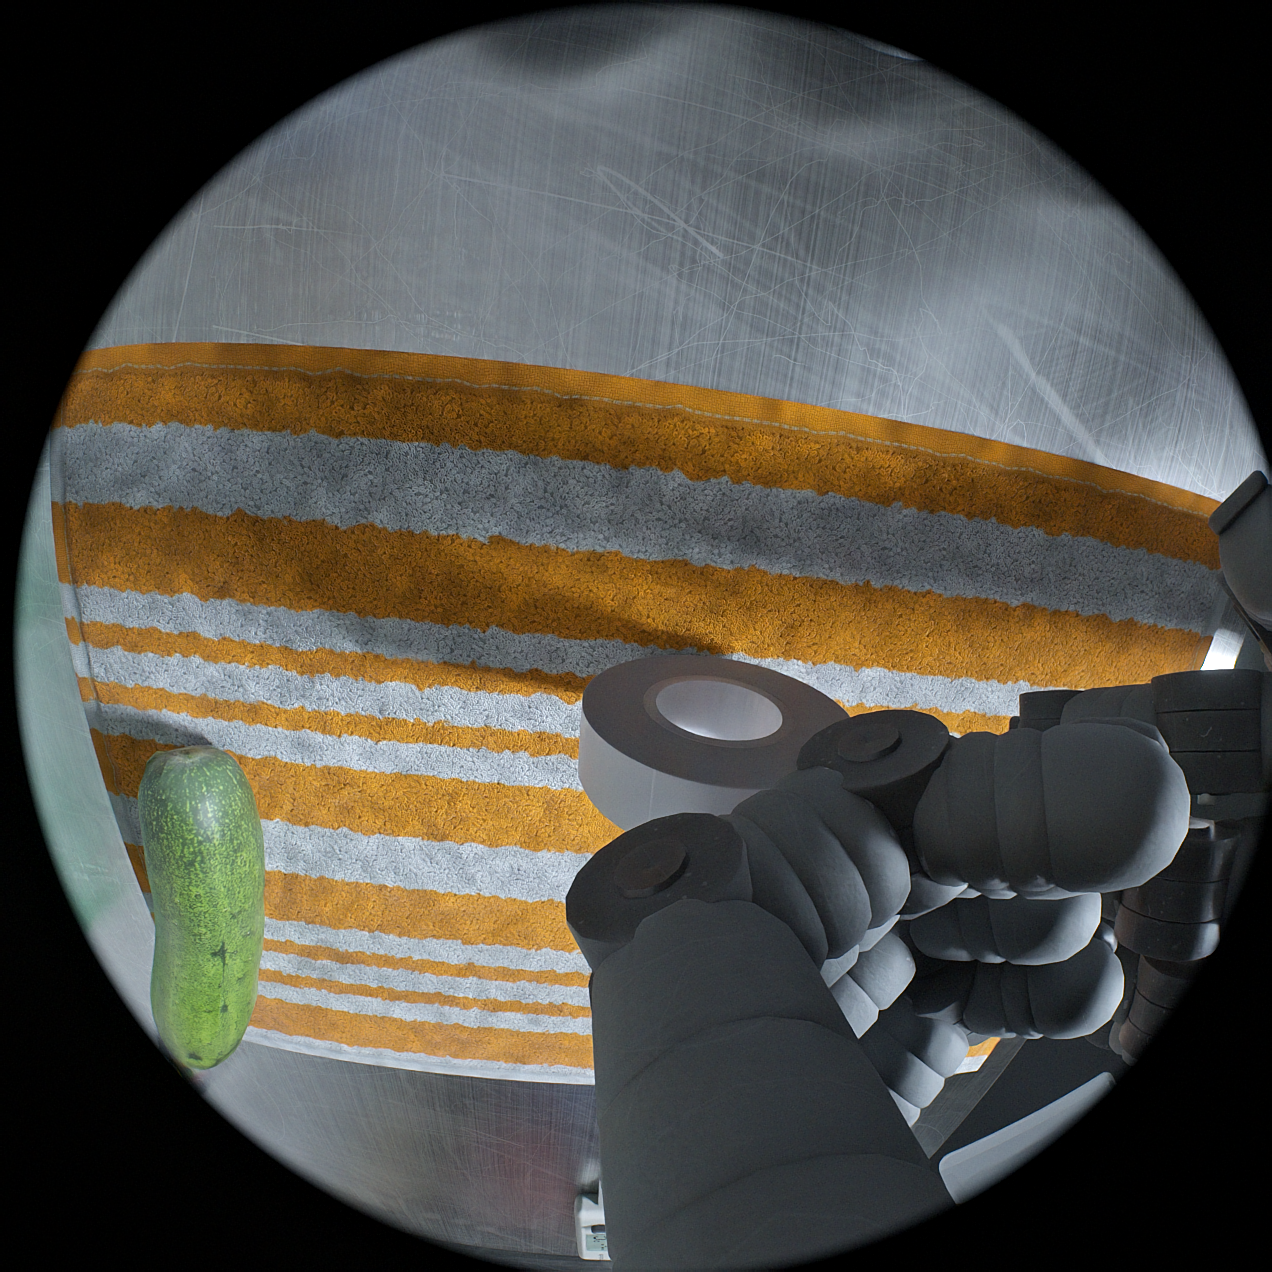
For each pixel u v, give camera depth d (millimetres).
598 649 176
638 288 144
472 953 221
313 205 131
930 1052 63
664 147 132
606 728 128
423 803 193
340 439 150
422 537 161
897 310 149
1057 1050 1104
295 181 127
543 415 151
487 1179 306
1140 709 71
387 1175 306
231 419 145
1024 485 164
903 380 156
